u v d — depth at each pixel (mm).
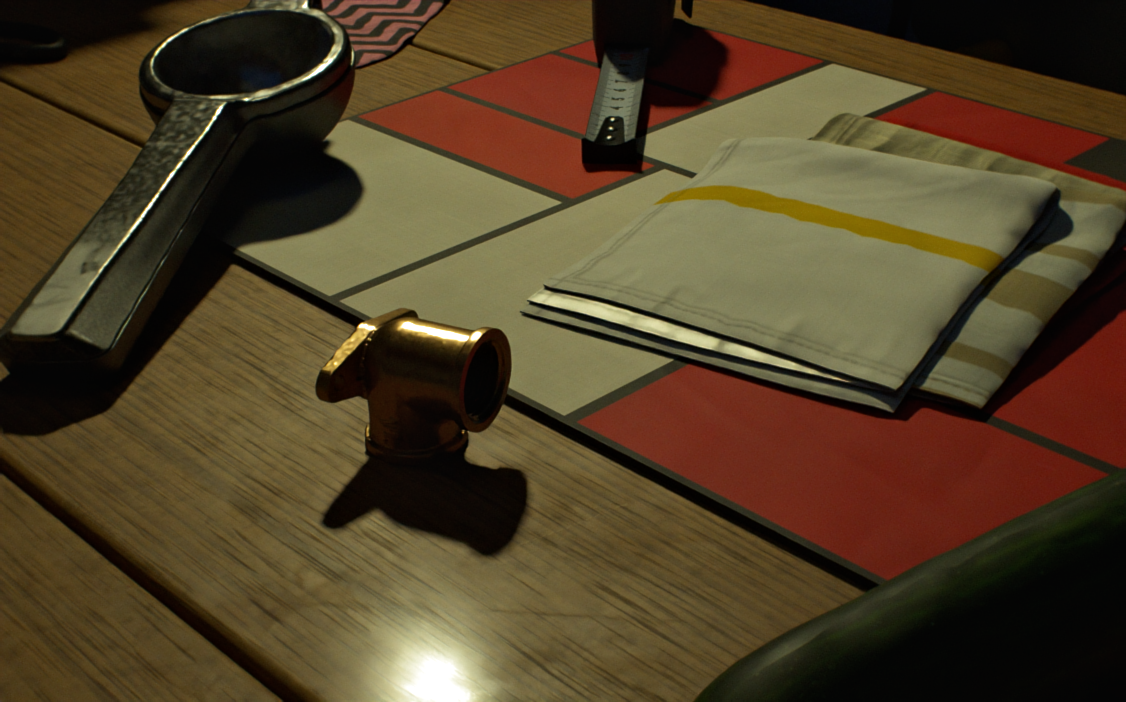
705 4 763
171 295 507
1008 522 323
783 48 694
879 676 288
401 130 621
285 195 568
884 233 485
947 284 457
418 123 627
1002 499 390
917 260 469
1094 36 1931
